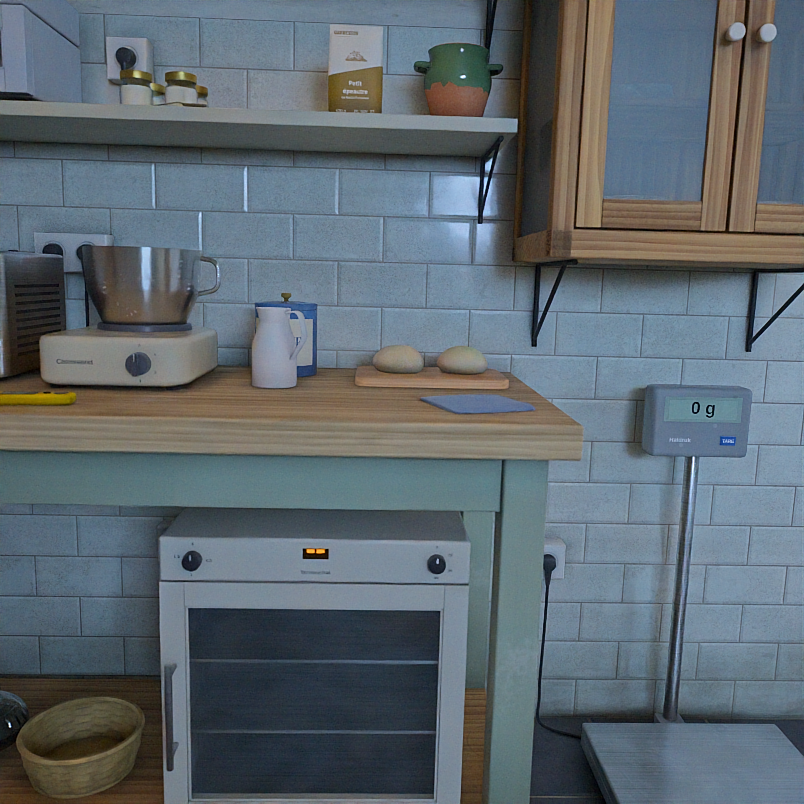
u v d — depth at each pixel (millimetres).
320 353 1781
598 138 1338
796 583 1912
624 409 1827
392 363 1542
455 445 1150
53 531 1825
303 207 1728
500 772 1281
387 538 1266
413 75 1692
